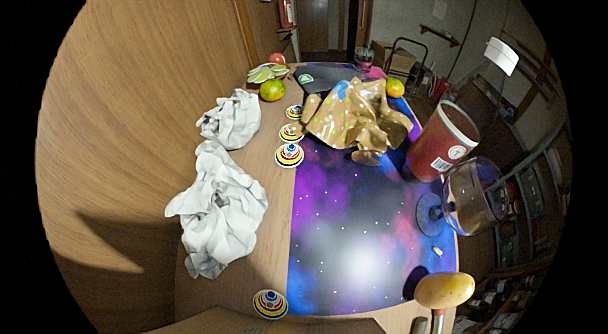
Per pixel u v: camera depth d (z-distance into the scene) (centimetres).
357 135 25.7
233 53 44.1
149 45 11.3
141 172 15.9
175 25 15.0
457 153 12.6
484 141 76.5
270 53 87.0
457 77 121.9
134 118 13.5
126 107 11.2
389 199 23.4
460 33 70.6
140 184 15.5
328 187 25.9
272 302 15.0
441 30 85.3
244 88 49.0
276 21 87.2
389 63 103.6
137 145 14.9
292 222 23.0
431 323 7.4
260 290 16.5
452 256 14.2
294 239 21.4
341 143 30.2
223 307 13.6
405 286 14.1
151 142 18.4
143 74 12.9
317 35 237.8
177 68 21.4
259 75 40.4
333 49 268.4
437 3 54.6
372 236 20.3
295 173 27.9
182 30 17.7
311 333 10.1
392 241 19.2
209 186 16.6
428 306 7.8
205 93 34.4
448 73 137.5
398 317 10.9
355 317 12.7
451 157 13.7
